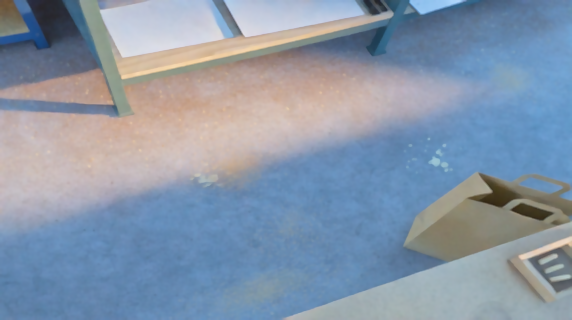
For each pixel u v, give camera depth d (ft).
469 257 2.356
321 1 5.254
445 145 5.479
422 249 4.814
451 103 5.743
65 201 4.867
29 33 5.393
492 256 2.367
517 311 2.258
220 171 5.142
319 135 5.428
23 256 4.600
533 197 3.995
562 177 5.408
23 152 5.065
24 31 5.352
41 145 5.115
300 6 5.203
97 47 4.293
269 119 5.471
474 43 6.158
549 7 6.494
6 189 4.876
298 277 4.704
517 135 5.610
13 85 5.402
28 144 5.109
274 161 5.243
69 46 5.686
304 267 4.752
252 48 5.031
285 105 5.568
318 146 5.365
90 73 5.550
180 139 5.274
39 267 4.566
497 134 5.598
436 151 5.437
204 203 4.969
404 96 5.741
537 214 4.241
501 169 5.401
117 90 4.922
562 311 2.274
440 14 6.326
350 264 4.800
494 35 6.234
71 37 5.742
